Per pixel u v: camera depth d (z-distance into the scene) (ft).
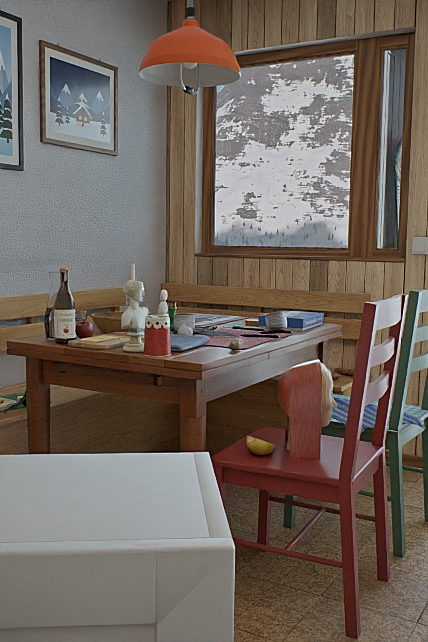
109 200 11.549
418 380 10.909
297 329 9.134
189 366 6.598
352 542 6.197
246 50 11.902
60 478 3.217
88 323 7.933
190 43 7.789
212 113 12.630
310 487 6.362
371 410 8.719
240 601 6.913
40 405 7.895
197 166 12.659
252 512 9.210
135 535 2.606
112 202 11.621
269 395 10.796
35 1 9.781
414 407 8.975
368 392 6.288
